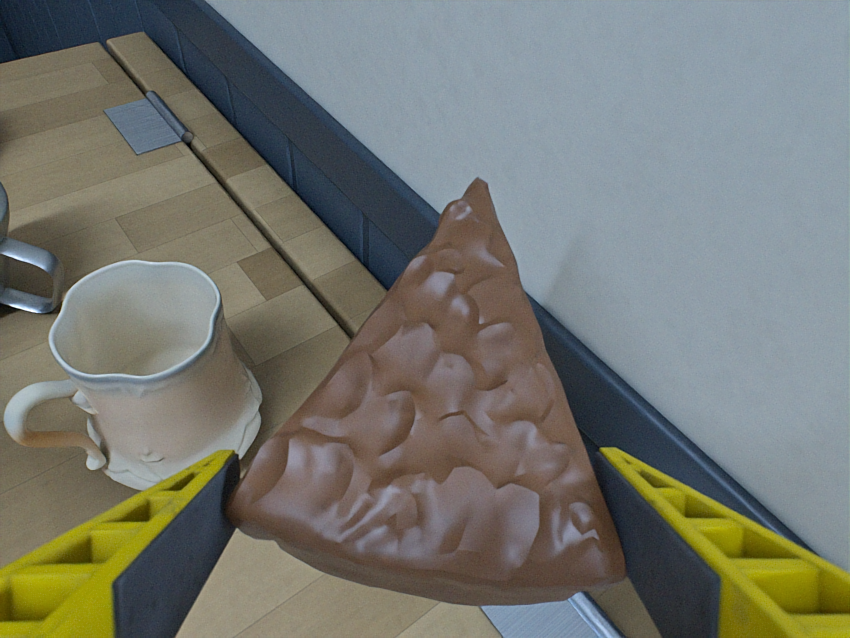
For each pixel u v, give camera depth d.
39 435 0.272
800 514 0.237
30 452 0.340
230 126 0.537
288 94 0.419
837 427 0.209
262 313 0.410
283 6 0.389
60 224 0.449
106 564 0.097
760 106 0.184
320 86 0.395
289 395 0.372
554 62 0.238
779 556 0.104
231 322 0.403
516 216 0.295
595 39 0.219
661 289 0.243
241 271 0.432
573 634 0.297
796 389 0.215
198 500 0.127
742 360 0.227
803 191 0.185
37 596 0.095
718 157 0.201
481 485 0.135
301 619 0.295
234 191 0.487
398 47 0.312
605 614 0.300
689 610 0.104
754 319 0.216
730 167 0.199
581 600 0.302
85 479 0.332
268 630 0.292
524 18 0.240
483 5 0.255
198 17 0.490
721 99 0.193
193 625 0.291
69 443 0.284
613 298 0.266
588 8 0.216
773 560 0.099
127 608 0.097
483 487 0.135
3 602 0.094
